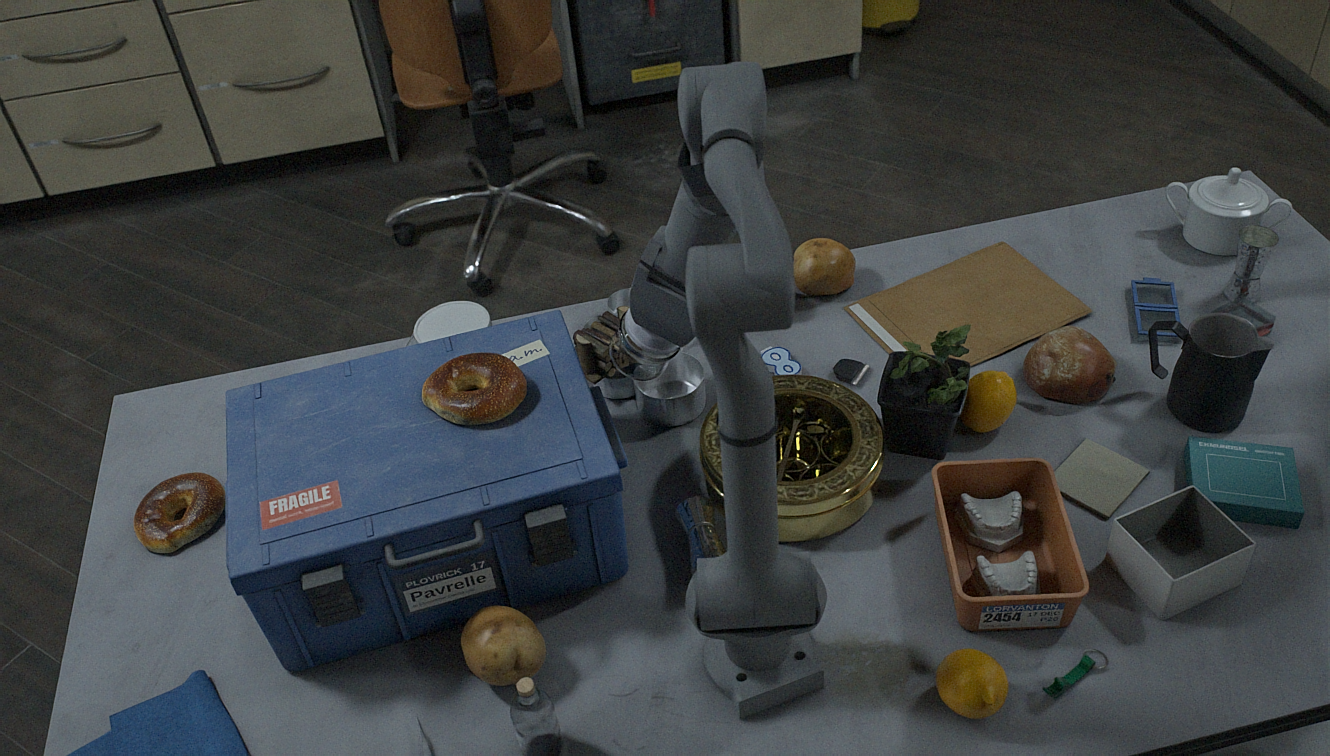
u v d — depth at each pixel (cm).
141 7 310.9
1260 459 129.0
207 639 124.3
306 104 337.5
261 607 112.6
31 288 322.1
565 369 127.3
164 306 311.8
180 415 150.8
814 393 135.6
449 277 312.4
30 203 343.9
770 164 341.9
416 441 120.4
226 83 328.5
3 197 334.7
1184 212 167.7
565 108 374.5
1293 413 137.3
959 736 109.9
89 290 319.5
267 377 155.1
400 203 340.5
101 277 323.7
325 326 300.6
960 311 153.8
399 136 368.9
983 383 135.6
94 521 138.1
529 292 305.1
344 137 346.4
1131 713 110.4
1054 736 109.3
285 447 121.1
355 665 120.6
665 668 117.7
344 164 358.3
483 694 116.9
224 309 308.9
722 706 114.0
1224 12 378.5
